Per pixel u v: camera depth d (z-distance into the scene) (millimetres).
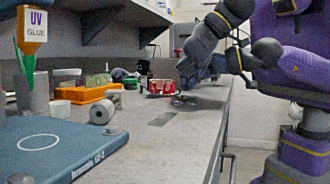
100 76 498
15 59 533
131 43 1271
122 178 158
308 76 368
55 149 175
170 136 252
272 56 371
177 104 431
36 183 120
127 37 1220
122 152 206
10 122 244
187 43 400
